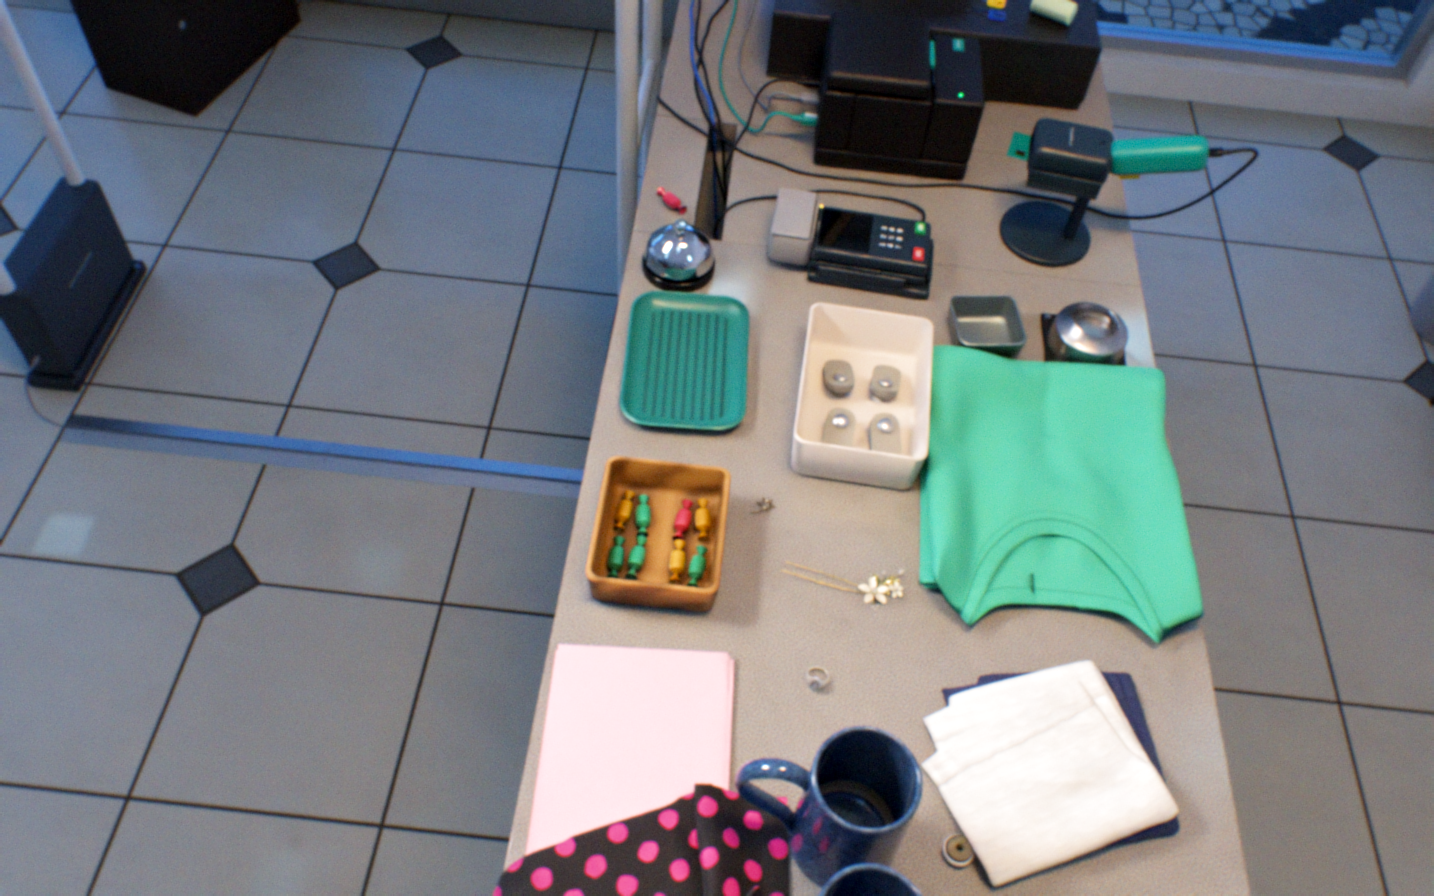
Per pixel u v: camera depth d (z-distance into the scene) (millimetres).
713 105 1540
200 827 1842
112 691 1968
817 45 1548
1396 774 2029
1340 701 2109
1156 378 1241
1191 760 1031
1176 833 990
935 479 1147
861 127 1432
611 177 2838
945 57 1447
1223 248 2827
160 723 1941
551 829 950
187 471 2244
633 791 973
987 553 1126
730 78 1587
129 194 2693
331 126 2884
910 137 1437
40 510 2171
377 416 2355
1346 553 2306
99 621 2043
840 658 1069
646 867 929
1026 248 1406
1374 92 3114
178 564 2121
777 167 1481
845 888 856
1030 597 1109
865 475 1172
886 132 1434
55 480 2212
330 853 1831
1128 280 1398
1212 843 987
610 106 3004
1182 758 1032
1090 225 1453
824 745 877
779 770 872
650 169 1463
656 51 1974
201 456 2266
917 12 1535
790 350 1294
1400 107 3142
